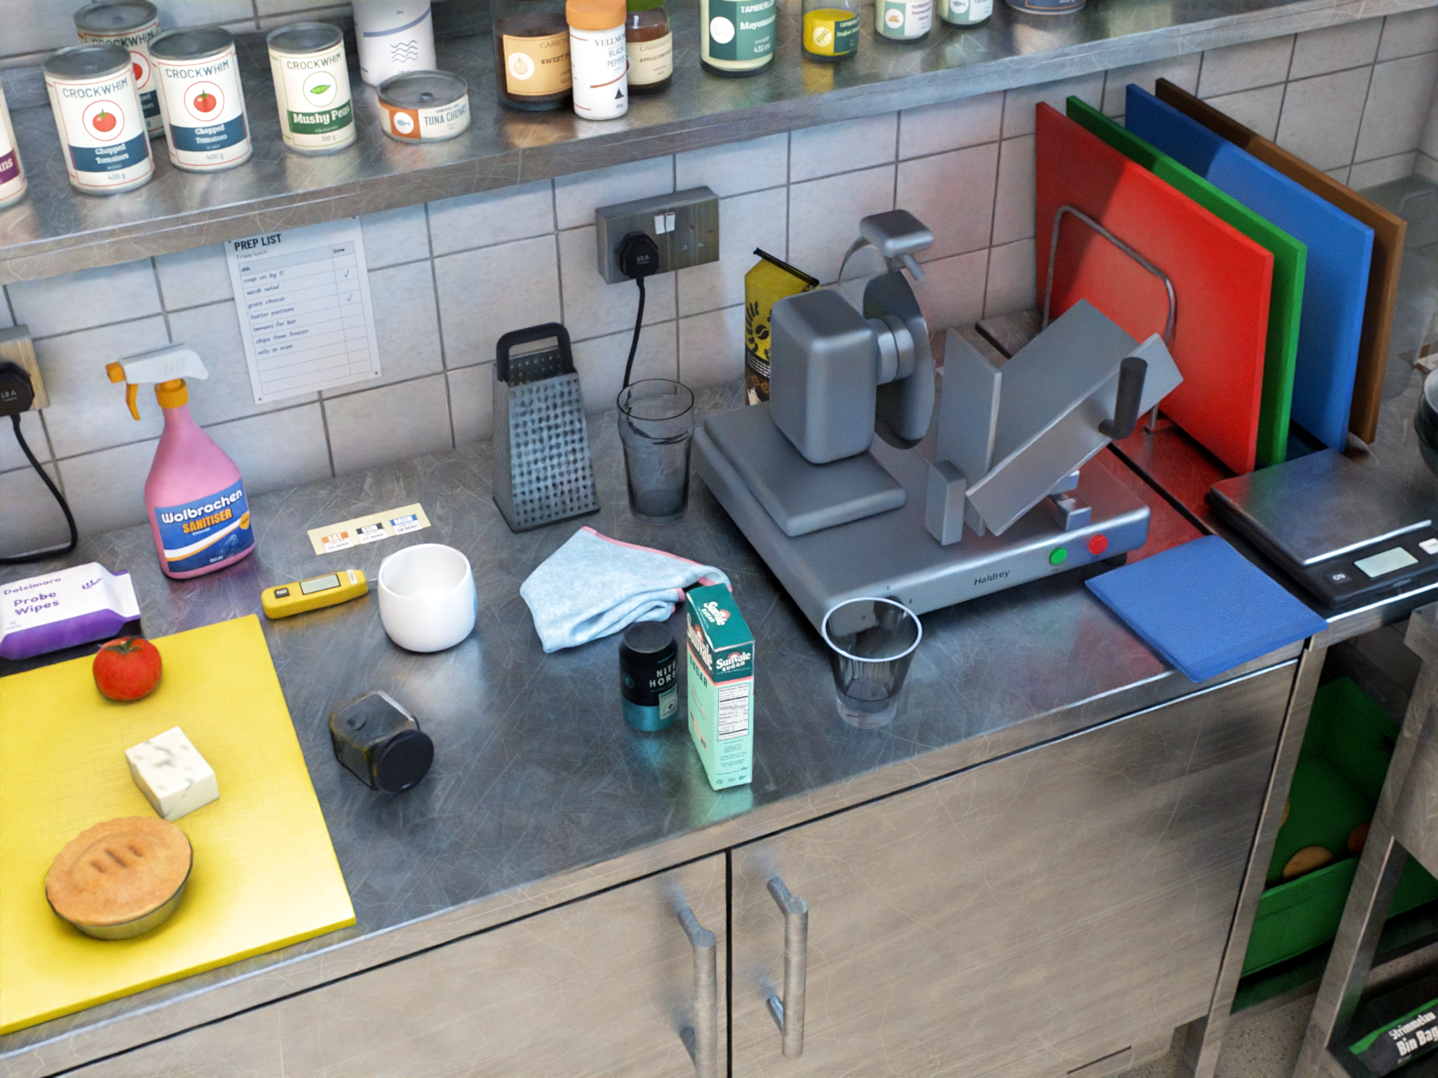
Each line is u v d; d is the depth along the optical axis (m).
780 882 1.679
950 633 1.816
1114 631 1.815
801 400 1.847
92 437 1.916
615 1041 1.725
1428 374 1.991
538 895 1.559
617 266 2.023
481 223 1.966
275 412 1.992
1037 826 1.817
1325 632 1.836
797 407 1.862
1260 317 1.874
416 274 1.968
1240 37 1.874
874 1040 1.916
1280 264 1.880
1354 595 1.833
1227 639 1.788
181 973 1.461
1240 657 1.766
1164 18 1.848
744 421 1.962
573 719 1.717
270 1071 1.543
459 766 1.666
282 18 1.748
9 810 1.609
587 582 1.844
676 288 2.125
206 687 1.743
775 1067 1.866
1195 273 1.959
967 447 1.748
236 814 1.602
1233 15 1.854
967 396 1.721
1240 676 1.823
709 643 1.539
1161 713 1.796
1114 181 2.049
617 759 1.671
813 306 1.846
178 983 1.462
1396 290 1.940
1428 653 1.835
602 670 1.775
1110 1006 2.087
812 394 1.826
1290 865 2.403
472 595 1.797
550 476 1.944
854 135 2.106
